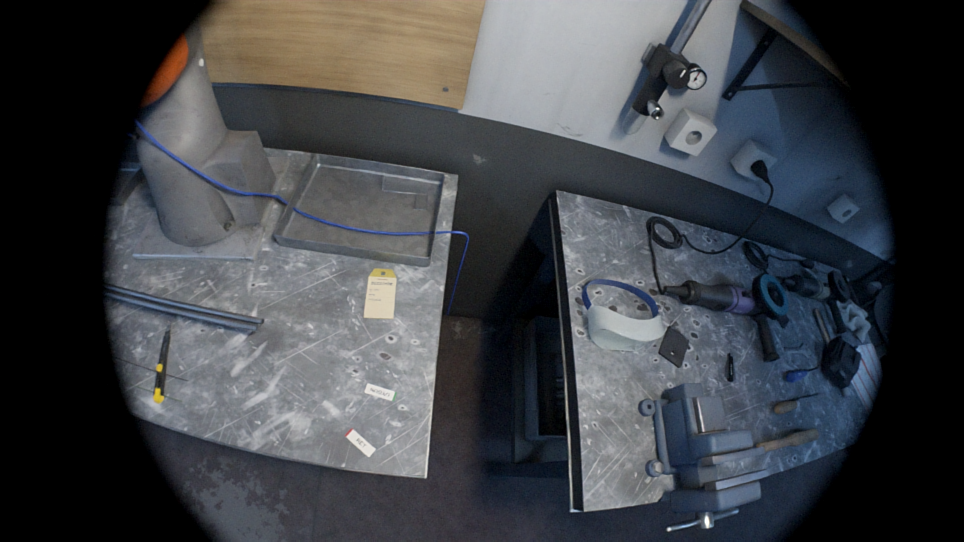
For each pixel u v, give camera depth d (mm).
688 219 942
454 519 1067
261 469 977
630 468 503
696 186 829
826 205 836
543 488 1199
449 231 689
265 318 500
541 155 774
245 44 490
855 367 678
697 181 814
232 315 429
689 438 457
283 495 953
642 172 803
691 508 408
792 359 735
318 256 587
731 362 668
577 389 562
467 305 1428
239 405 418
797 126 629
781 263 960
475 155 777
